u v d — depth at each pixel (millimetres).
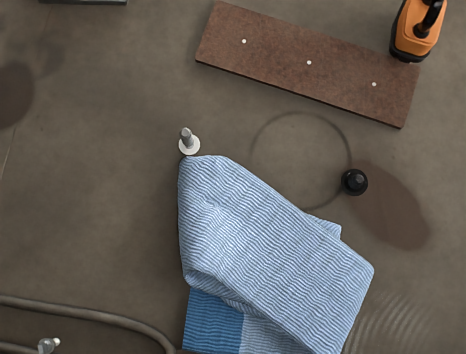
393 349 463
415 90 491
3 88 489
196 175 464
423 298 468
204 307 463
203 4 501
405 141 485
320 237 462
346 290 453
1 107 487
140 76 492
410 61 479
